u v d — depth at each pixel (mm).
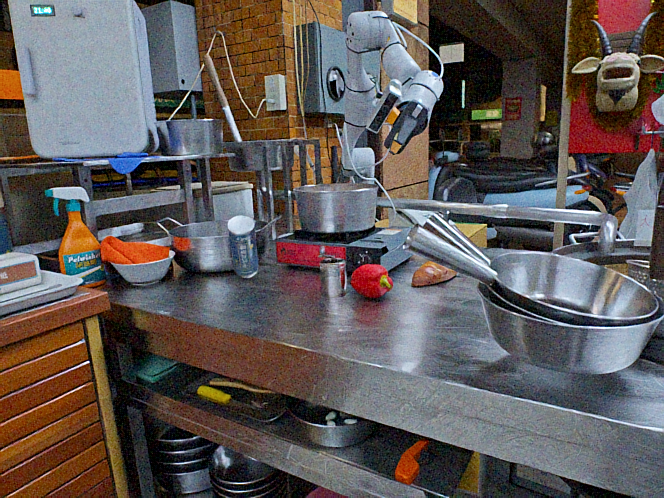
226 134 2538
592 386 644
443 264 655
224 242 1267
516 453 659
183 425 1061
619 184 3824
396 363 739
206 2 2416
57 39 1418
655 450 548
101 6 1428
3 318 897
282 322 932
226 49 2413
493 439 673
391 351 783
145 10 2440
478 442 687
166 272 1274
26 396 934
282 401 1113
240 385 1141
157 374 1239
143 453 1255
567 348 580
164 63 2448
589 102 1943
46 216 3968
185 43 2438
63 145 1485
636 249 1126
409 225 1884
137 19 1551
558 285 767
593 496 838
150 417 1468
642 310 644
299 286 1166
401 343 812
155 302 1085
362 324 905
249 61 2353
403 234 1340
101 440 1094
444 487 813
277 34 2232
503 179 4304
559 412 600
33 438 953
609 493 843
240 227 1130
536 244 4249
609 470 596
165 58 2437
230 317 970
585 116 2013
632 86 1726
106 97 1486
